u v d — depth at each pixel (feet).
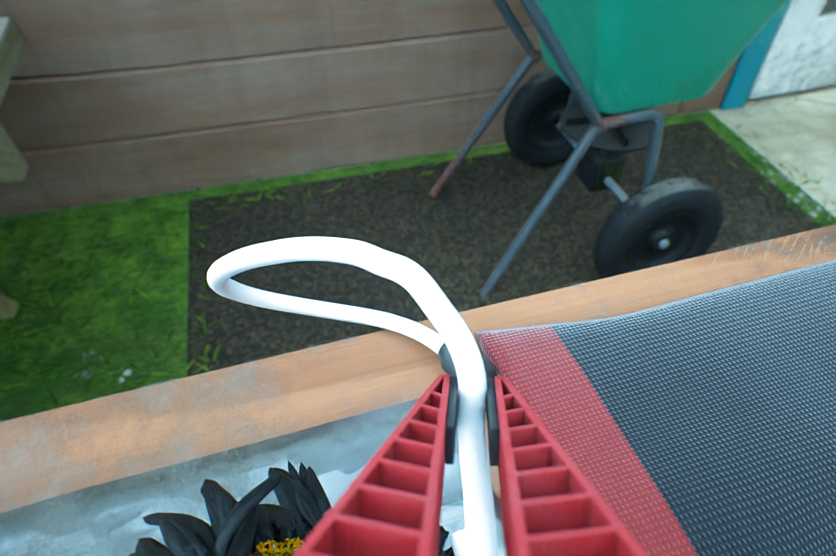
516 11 4.405
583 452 0.726
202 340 3.653
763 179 4.817
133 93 4.087
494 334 0.871
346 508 0.307
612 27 2.856
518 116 4.477
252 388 0.830
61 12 3.673
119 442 0.773
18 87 3.897
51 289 3.948
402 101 4.658
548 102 4.536
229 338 3.663
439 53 4.468
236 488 0.729
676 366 0.817
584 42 3.120
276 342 3.641
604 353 0.836
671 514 0.673
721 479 0.702
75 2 3.654
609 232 3.514
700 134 5.286
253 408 0.808
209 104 4.274
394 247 4.247
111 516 0.705
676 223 3.640
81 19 3.718
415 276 0.515
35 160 4.235
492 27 4.440
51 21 3.693
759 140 5.217
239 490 0.727
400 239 4.307
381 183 4.781
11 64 3.214
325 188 4.731
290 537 0.564
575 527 0.318
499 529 0.694
